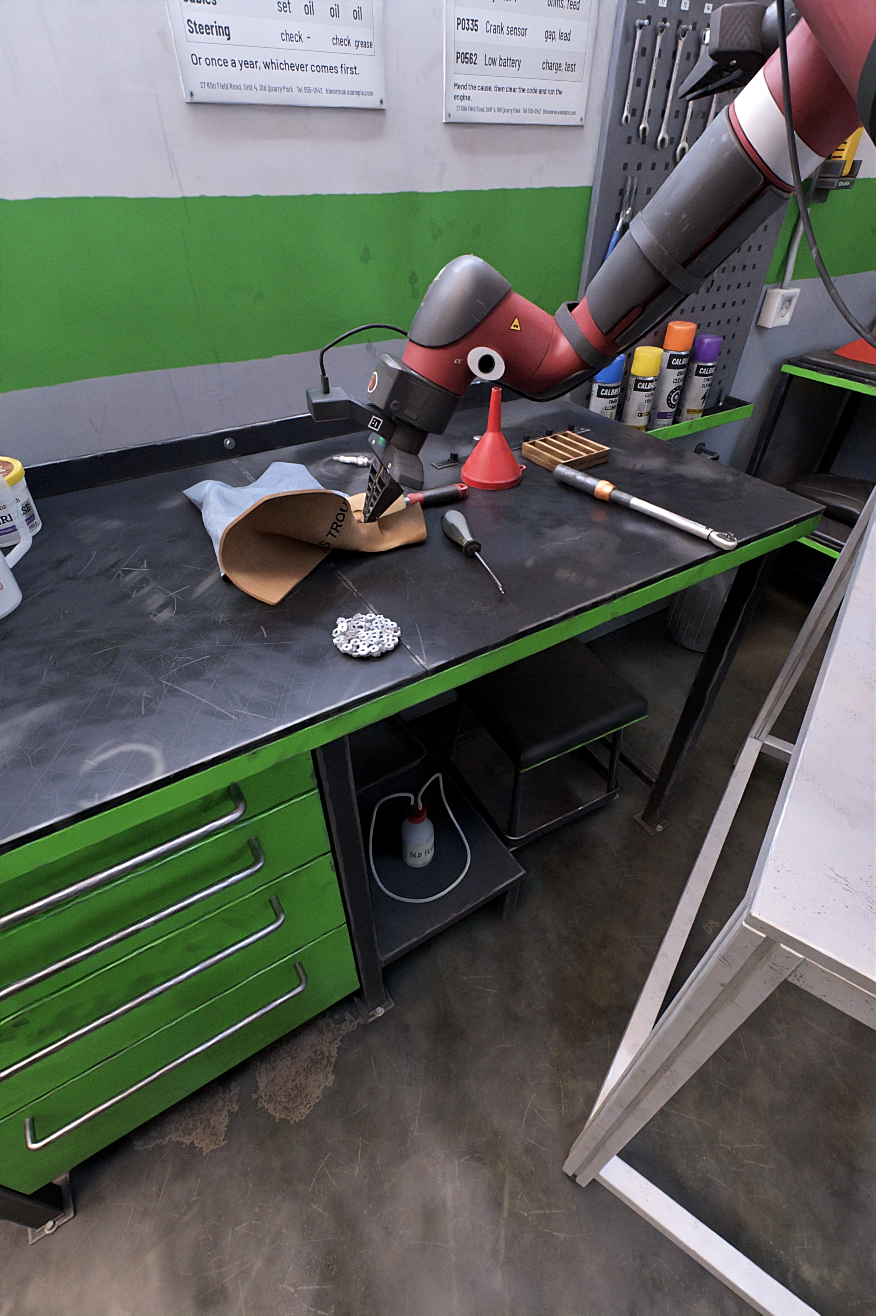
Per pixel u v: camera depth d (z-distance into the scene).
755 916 0.394
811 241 0.408
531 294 1.197
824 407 2.025
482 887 1.164
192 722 0.567
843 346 1.747
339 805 0.728
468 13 0.879
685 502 0.925
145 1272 0.903
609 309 0.620
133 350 0.896
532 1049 1.129
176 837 0.560
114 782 0.513
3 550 0.807
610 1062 1.114
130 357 0.899
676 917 1.183
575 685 1.267
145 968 0.704
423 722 1.772
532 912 1.332
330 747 0.658
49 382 0.864
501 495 0.941
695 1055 0.535
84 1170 0.993
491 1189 0.977
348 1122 1.044
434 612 0.703
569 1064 1.111
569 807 1.421
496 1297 0.885
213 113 0.796
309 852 0.750
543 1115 1.052
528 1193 0.973
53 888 0.560
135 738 0.551
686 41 1.056
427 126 0.936
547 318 0.675
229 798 0.618
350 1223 0.945
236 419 1.030
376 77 0.864
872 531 0.790
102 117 0.743
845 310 0.396
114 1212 0.954
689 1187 0.980
